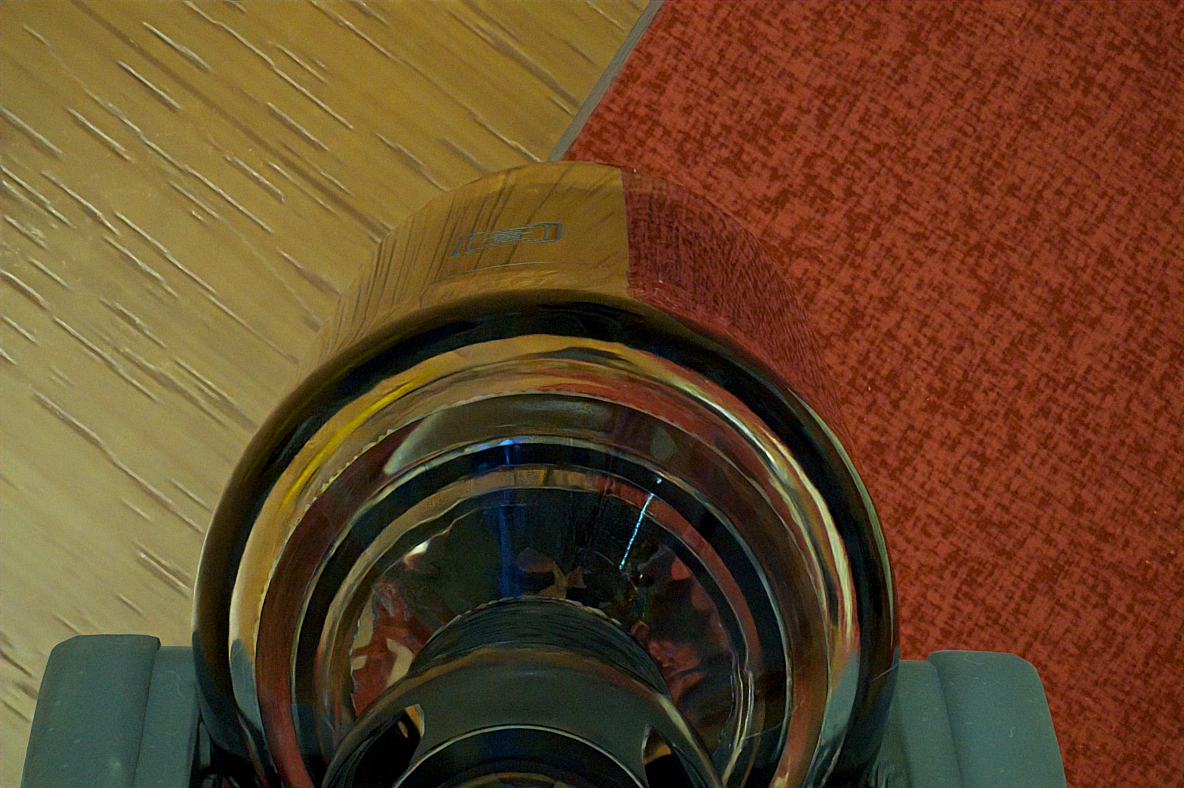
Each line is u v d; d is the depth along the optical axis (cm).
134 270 34.6
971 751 20.1
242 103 35.1
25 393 34.2
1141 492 33.8
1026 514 33.5
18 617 33.8
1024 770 19.9
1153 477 33.9
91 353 34.4
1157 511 33.9
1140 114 34.5
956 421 33.5
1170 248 34.3
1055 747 20.4
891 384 33.4
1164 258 34.3
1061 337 33.9
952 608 33.2
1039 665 33.3
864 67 33.9
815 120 33.7
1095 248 34.1
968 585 33.3
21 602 33.9
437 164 35.5
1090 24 34.5
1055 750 20.3
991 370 33.7
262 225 35.0
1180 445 34.0
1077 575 33.6
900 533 33.2
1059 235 34.1
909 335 33.6
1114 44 34.5
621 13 36.2
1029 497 33.6
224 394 34.6
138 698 20.2
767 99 33.6
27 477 34.1
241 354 34.7
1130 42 34.6
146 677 20.4
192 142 35.0
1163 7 34.7
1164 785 33.4
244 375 34.7
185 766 19.7
